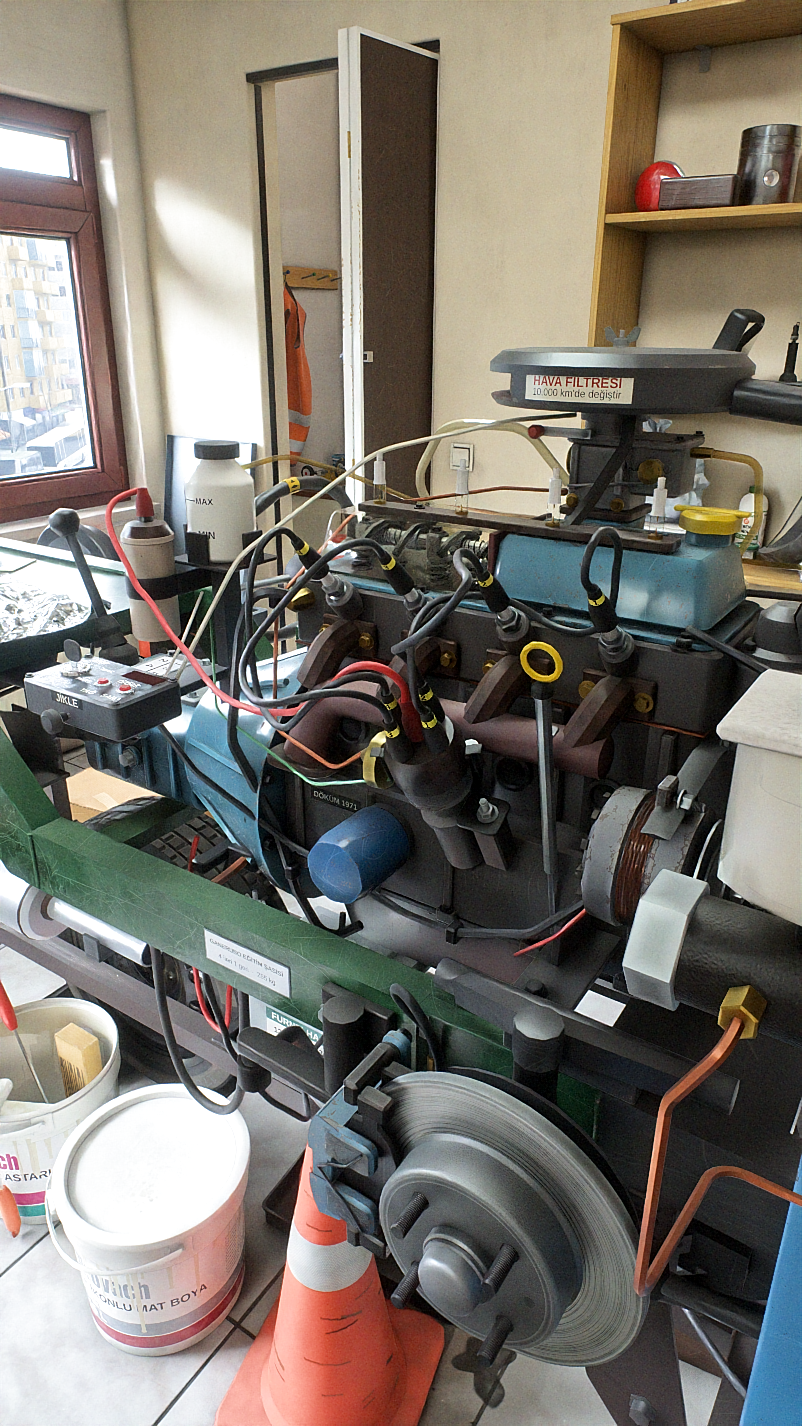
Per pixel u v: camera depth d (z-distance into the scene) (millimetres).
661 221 2133
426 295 2779
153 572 1024
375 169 2500
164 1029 1126
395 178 2564
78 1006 1814
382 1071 702
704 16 1971
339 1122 697
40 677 971
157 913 1025
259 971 951
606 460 971
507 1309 631
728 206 2040
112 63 3078
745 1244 785
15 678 1475
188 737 1175
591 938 861
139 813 1290
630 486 970
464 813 854
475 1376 1437
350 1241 743
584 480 991
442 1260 619
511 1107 618
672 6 1951
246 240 3100
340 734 1022
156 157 3198
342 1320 1276
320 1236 1240
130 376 3435
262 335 3213
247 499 1040
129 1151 1491
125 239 3265
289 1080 903
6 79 2797
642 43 2134
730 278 2327
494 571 885
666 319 2442
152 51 3070
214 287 3237
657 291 2432
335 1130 688
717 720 812
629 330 2441
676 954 313
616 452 905
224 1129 1533
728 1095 681
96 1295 1431
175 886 1015
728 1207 712
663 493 794
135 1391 1415
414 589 863
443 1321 1509
